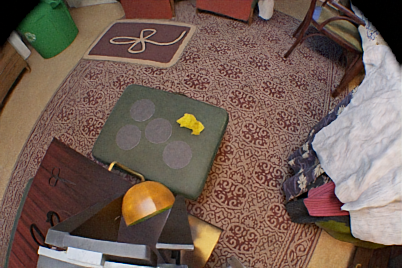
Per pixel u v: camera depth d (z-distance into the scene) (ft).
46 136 4.022
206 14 4.792
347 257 3.211
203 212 3.543
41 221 1.633
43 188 1.711
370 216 1.331
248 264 3.306
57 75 4.510
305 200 2.319
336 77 4.198
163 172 2.314
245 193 3.594
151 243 1.580
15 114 4.318
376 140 1.271
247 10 4.008
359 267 2.599
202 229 1.597
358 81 4.218
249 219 3.489
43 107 4.264
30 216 1.646
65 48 4.748
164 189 0.636
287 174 3.646
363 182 1.285
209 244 1.568
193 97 4.064
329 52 4.436
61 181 1.721
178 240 0.345
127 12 4.682
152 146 2.375
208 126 2.421
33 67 4.760
